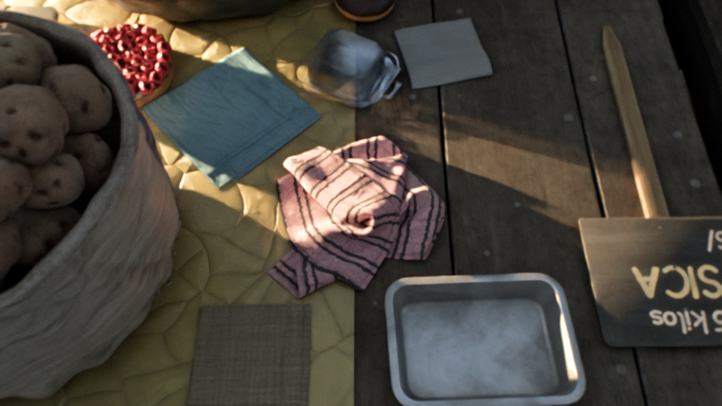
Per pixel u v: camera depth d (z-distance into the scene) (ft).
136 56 3.219
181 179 2.989
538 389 2.470
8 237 1.854
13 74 1.980
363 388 2.485
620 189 2.938
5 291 2.078
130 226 2.159
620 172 2.986
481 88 3.261
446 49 3.378
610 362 2.528
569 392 2.355
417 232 2.795
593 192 2.932
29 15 2.429
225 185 2.969
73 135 2.147
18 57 1.993
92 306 2.164
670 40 4.216
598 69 3.313
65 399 2.473
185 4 3.327
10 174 1.812
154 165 2.316
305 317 2.616
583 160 3.023
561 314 2.499
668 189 2.935
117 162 2.090
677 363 2.523
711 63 3.571
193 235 2.836
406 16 3.534
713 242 2.742
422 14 3.540
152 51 3.256
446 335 2.583
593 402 2.450
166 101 3.206
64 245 1.918
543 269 2.736
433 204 2.804
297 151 3.063
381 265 2.754
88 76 2.129
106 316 2.269
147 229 2.304
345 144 3.083
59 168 1.955
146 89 3.118
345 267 2.695
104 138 2.390
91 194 2.185
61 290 1.998
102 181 2.165
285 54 3.398
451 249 2.849
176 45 3.429
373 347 2.567
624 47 3.389
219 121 3.151
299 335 2.574
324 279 2.662
